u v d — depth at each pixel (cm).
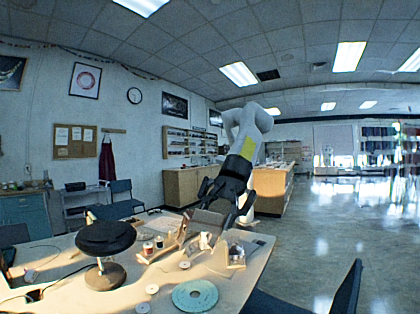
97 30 152.0
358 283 23.9
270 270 131.7
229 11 153.0
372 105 418.0
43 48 127.0
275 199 261.2
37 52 120.7
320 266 118.9
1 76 82.2
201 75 339.3
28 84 122.1
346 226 182.1
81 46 172.5
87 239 21.9
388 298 43.7
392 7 57.5
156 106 329.8
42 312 17.4
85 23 129.9
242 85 398.6
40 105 144.0
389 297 43.9
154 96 324.1
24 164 128.4
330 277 98.9
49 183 127.7
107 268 46.4
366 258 101.1
